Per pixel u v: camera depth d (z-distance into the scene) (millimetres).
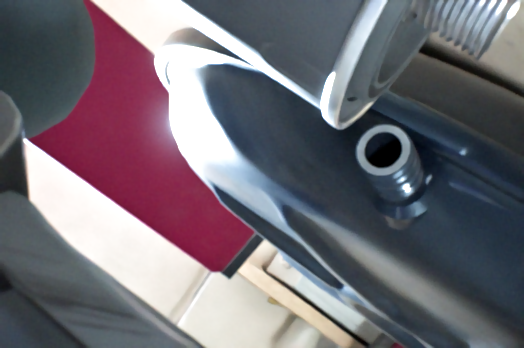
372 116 291
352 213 314
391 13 171
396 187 278
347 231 325
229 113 354
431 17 192
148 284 1666
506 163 272
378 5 164
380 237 310
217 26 192
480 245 286
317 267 446
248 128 344
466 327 333
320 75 182
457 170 285
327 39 174
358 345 1789
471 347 361
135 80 1102
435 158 288
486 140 275
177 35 390
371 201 299
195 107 383
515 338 302
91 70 79
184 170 1175
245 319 1802
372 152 282
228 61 344
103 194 1150
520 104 303
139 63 1098
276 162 335
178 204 1193
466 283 295
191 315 1732
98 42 1066
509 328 298
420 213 292
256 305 1808
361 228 315
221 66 359
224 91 357
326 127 312
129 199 1164
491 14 184
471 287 295
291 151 326
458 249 290
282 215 363
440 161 287
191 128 395
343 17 169
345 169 309
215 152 378
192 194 1194
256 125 339
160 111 1131
